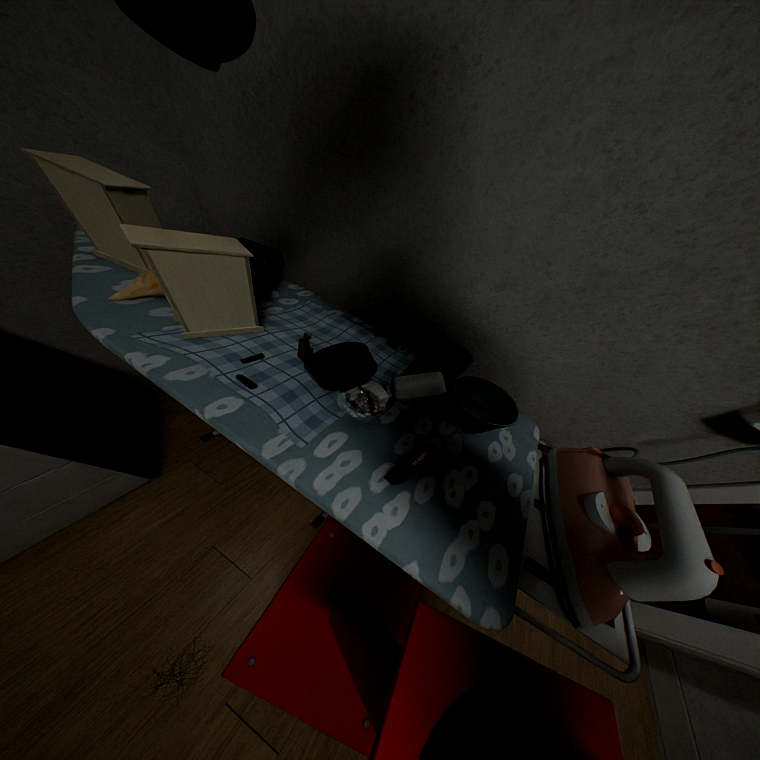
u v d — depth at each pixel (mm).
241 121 407
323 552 817
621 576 231
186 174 543
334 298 577
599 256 291
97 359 725
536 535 303
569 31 208
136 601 621
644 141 224
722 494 398
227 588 691
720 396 321
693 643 807
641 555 1275
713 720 744
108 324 293
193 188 571
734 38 177
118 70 389
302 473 244
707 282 261
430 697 264
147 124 451
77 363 694
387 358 439
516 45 225
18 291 502
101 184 271
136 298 338
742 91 188
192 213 608
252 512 839
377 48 272
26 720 475
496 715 252
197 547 730
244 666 599
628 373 360
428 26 244
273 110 370
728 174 214
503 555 254
